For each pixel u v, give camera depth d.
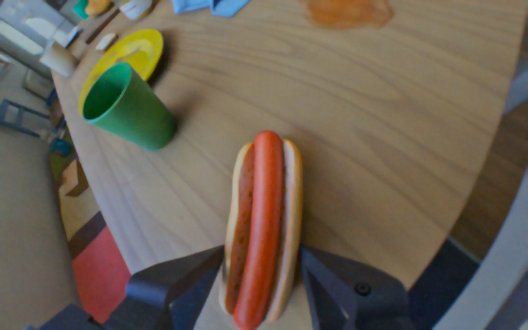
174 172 0.193
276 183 0.101
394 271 0.054
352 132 0.101
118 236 0.207
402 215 0.061
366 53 0.098
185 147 0.195
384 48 0.085
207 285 0.096
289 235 0.091
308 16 0.145
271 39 0.170
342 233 0.088
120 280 0.462
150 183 0.206
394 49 0.078
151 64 0.251
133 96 0.150
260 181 0.107
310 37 0.140
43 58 0.467
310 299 0.064
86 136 0.328
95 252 0.556
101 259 0.523
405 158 0.067
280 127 0.141
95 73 0.368
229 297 0.096
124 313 0.061
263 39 0.176
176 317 0.082
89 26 0.627
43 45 2.595
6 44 2.301
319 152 0.115
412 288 0.151
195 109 0.204
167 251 0.166
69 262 0.699
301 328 0.080
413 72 0.065
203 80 0.211
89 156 0.299
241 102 0.172
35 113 1.412
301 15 0.151
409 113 0.068
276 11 0.175
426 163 0.055
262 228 0.098
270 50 0.167
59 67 0.508
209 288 0.098
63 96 0.505
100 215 0.675
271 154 0.105
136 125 0.169
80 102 0.350
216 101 0.190
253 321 0.078
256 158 0.113
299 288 0.093
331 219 0.097
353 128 0.101
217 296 0.126
